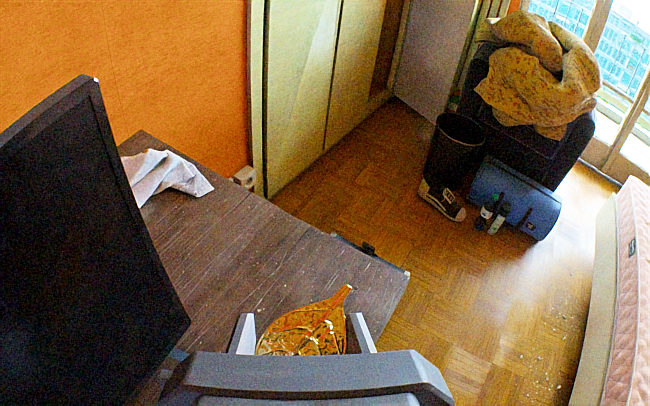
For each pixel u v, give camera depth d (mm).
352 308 549
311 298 555
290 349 183
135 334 331
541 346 1241
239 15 954
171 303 386
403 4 1987
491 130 1790
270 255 604
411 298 1402
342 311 195
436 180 1828
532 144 1659
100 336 273
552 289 1455
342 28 1421
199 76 955
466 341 1270
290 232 642
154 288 343
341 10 1351
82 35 579
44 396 201
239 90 1136
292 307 541
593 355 945
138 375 356
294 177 1803
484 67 1613
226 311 522
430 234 1647
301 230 648
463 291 1438
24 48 468
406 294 1414
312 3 1166
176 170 707
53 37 518
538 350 1228
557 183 1665
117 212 258
